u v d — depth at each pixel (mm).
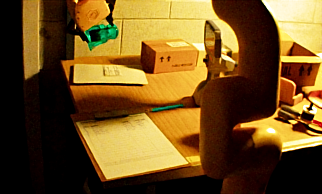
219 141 692
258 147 725
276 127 1154
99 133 1024
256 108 697
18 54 3924
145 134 1043
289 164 2179
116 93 1266
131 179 889
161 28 1612
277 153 747
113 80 1322
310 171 1571
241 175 788
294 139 1096
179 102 1249
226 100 674
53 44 1481
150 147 987
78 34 1072
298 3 1795
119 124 1078
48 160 1707
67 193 1827
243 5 663
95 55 1565
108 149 960
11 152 2350
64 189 1810
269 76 702
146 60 1489
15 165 2234
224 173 707
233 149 697
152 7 1556
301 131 1144
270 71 701
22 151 2376
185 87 1362
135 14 1545
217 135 693
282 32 1662
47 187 1771
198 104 1232
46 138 1654
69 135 1611
